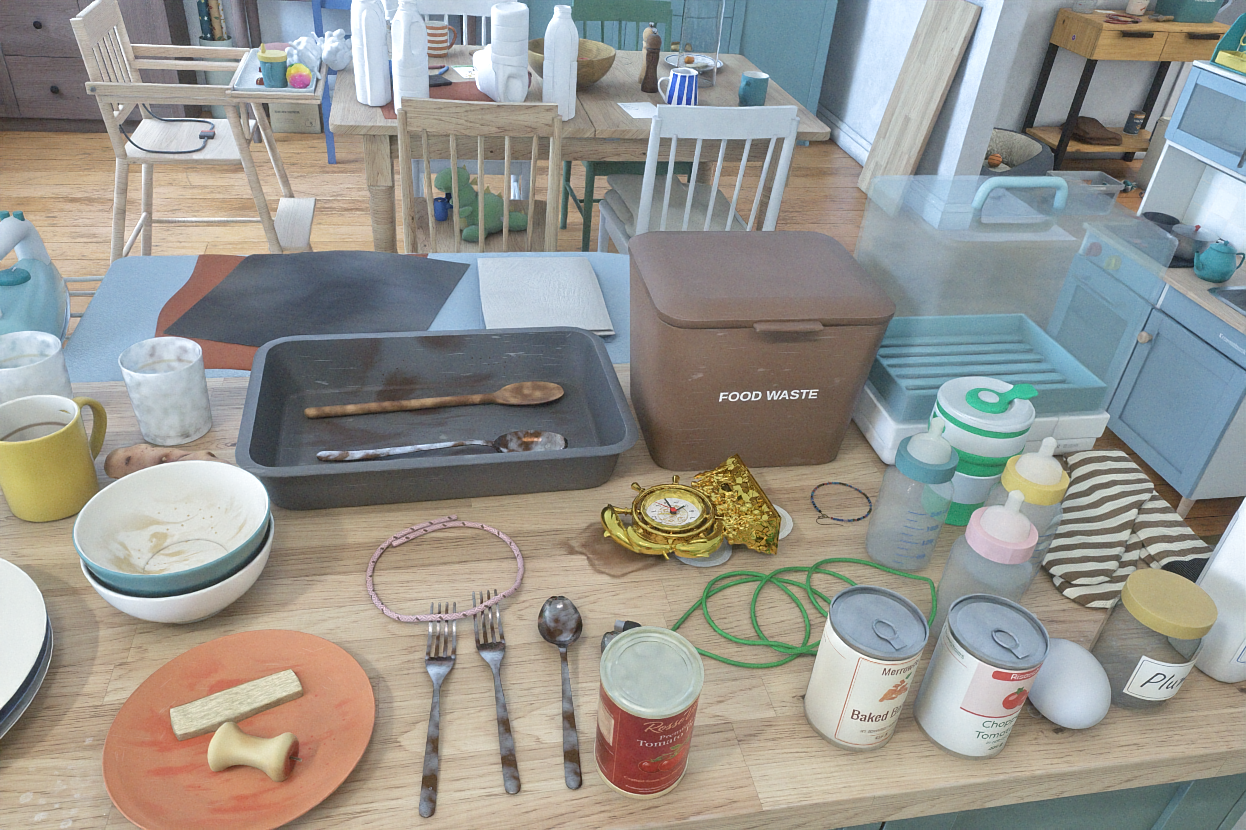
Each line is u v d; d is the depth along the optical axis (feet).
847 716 2.413
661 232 3.515
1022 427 3.005
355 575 2.868
